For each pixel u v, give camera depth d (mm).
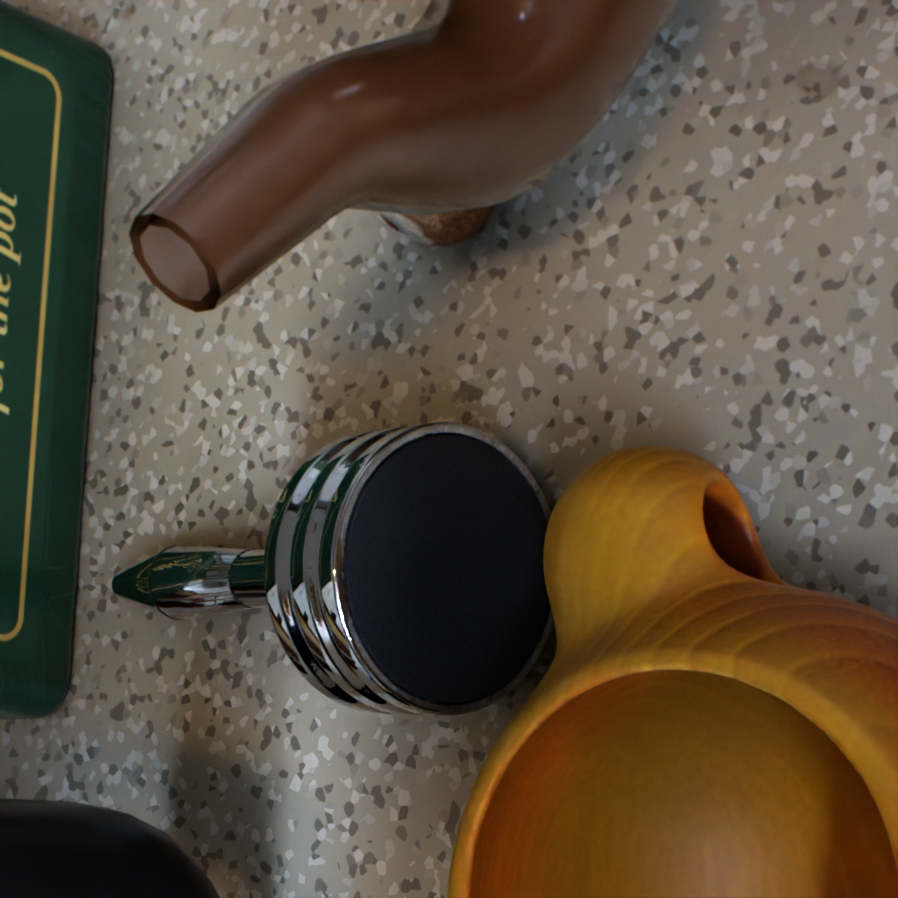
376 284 434
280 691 442
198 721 455
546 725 327
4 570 461
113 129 485
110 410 479
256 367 453
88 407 481
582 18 344
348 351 438
